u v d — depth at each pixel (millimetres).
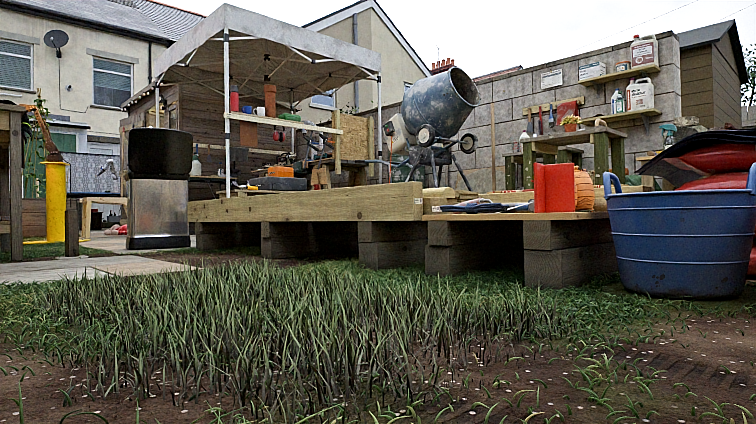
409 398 478
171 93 6214
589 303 946
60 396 494
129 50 11967
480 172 4745
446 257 1339
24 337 746
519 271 1361
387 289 1125
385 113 5809
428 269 1391
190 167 3018
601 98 3882
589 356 606
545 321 788
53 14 10766
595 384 506
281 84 6811
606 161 2701
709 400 455
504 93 4564
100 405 469
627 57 3726
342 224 2369
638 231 992
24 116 2313
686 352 611
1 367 562
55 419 437
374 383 523
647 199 963
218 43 5621
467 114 3933
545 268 1108
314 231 2240
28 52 10528
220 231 2716
